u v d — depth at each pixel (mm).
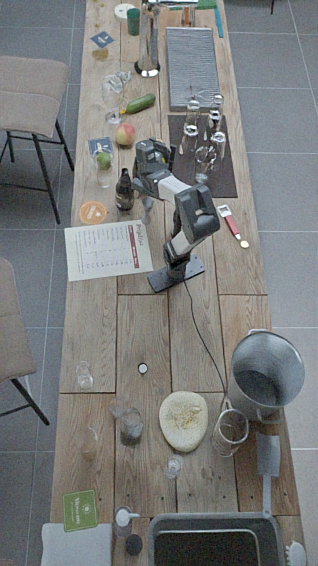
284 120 3496
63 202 3075
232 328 1649
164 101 2161
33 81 2522
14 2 4036
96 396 1522
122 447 1452
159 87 2208
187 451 1442
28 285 2785
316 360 2633
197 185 1394
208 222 1373
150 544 1330
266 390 1547
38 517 2220
